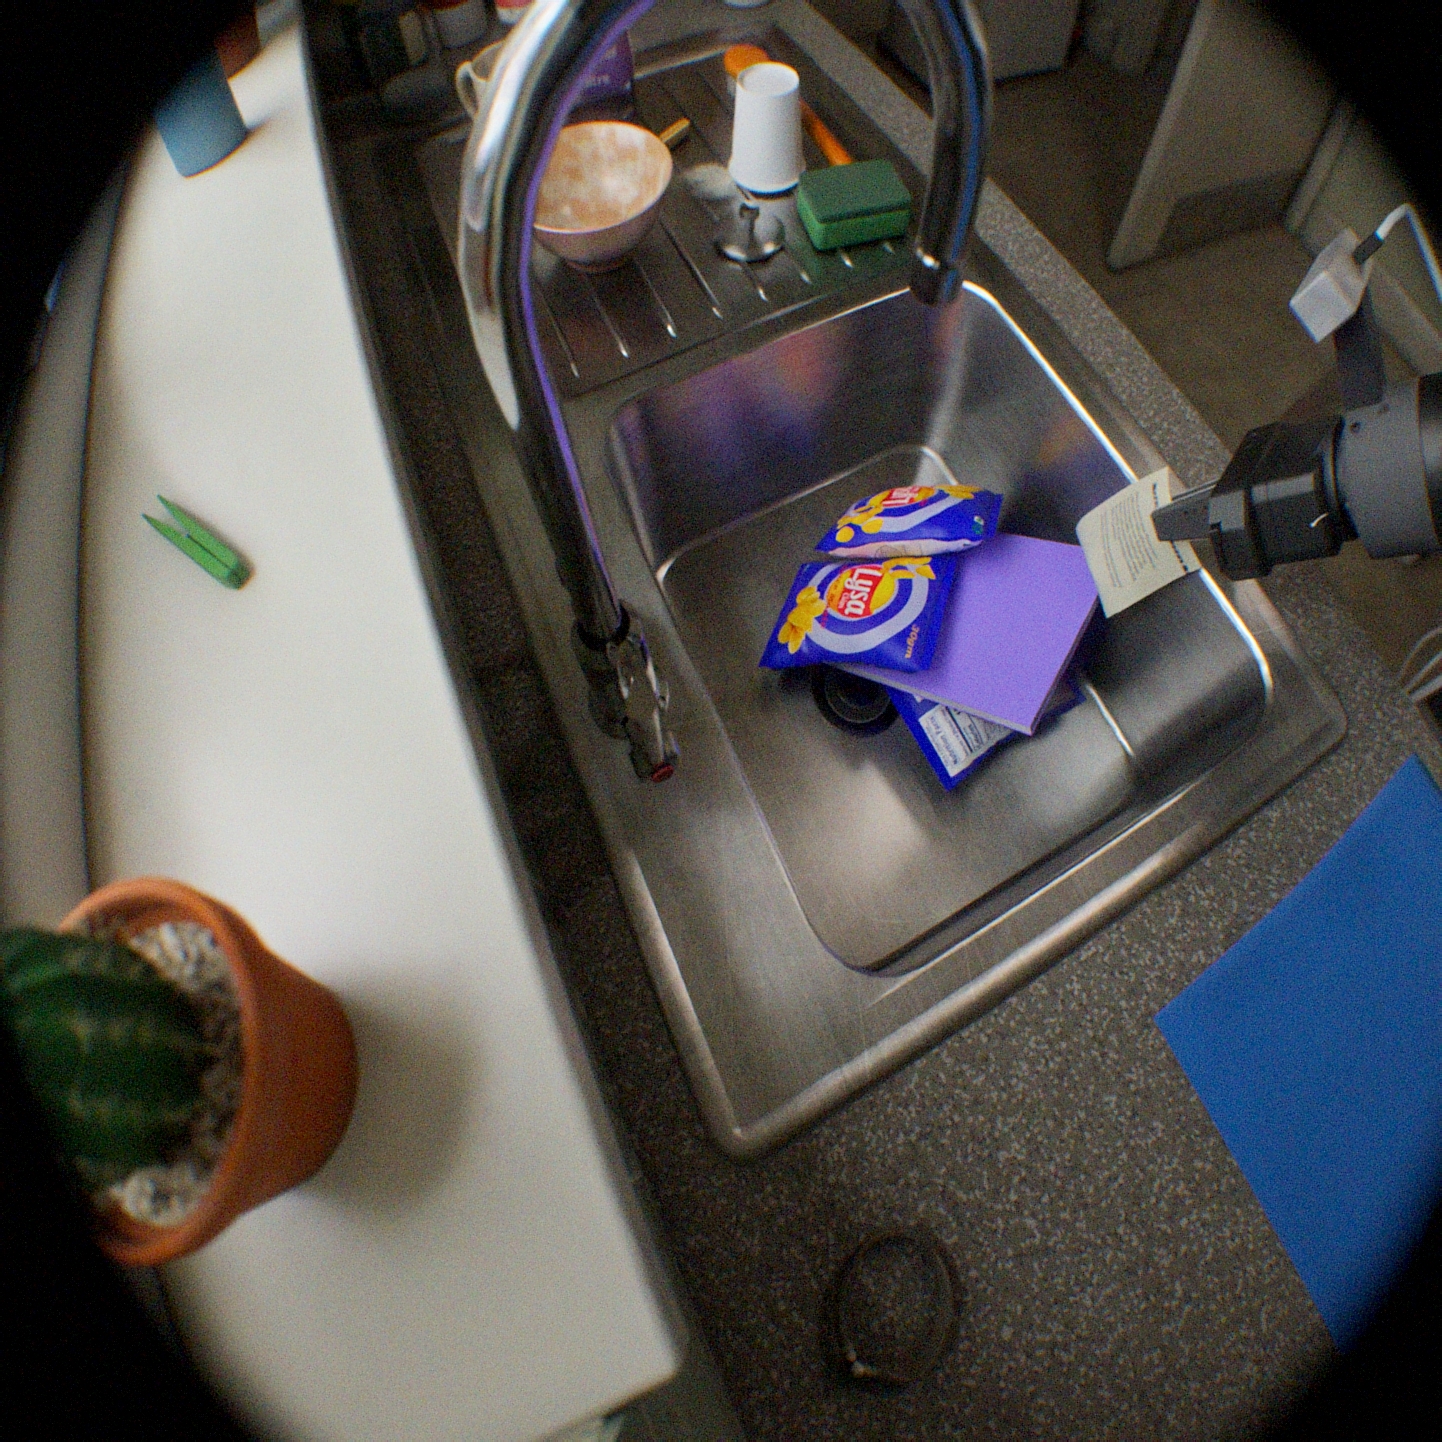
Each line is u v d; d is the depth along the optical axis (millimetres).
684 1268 352
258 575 299
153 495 317
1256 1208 356
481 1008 236
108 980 139
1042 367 579
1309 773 449
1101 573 544
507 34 755
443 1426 190
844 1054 388
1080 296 611
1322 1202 354
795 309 596
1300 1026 390
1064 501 611
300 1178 200
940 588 606
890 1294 347
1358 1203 352
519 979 239
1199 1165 366
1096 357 583
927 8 201
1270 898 419
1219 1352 329
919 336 657
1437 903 414
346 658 284
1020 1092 382
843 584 622
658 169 604
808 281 618
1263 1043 387
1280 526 394
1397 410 331
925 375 693
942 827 612
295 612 292
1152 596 556
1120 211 2086
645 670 416
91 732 272
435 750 269
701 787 443
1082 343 589
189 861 253
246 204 404
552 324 597
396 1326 200
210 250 388
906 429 746
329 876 251
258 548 304
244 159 426
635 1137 375
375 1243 209
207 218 402
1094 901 417
